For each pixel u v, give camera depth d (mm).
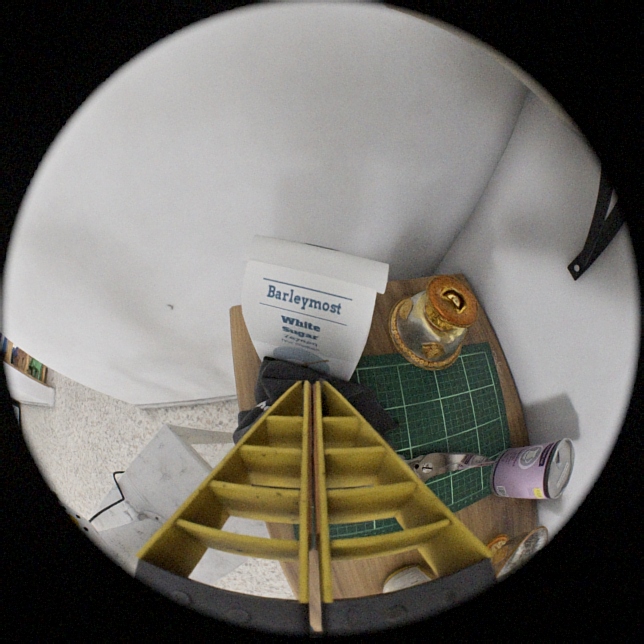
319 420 76
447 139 188
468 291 238
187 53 64
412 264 407
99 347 374
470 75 102
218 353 549
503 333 290
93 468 664
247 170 193
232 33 61
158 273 272
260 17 52
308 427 74
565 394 168
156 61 56
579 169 89
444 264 411
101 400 891
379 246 345
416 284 333
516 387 264
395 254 371
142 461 304
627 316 71
